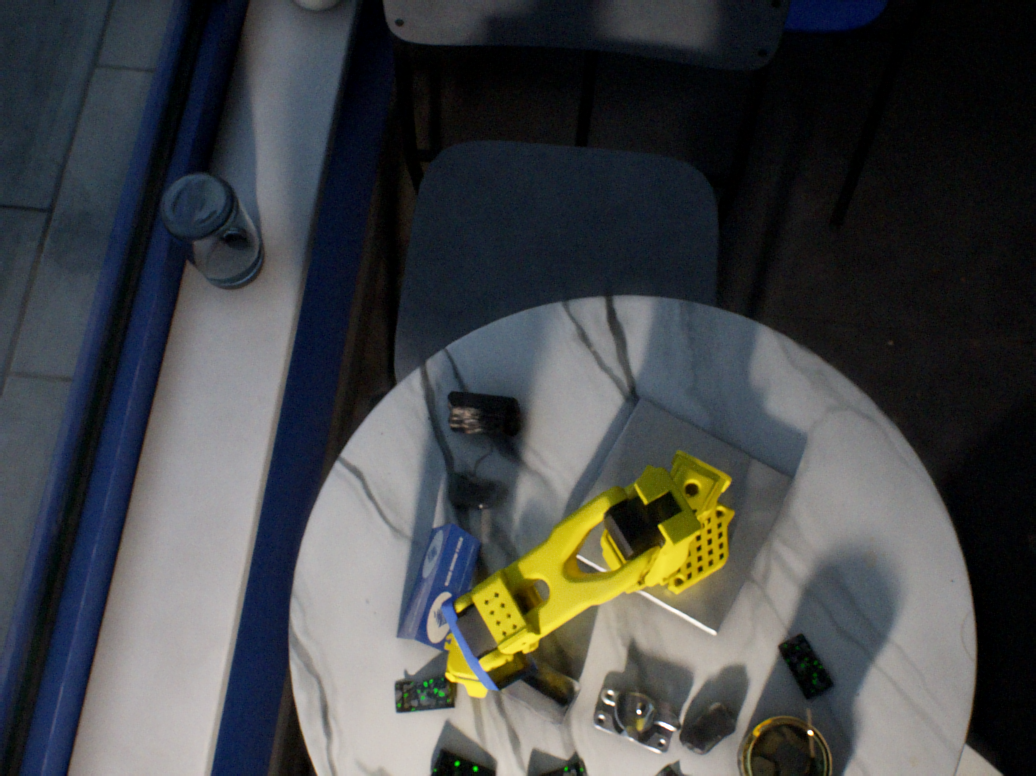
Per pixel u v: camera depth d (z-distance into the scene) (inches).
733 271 72.30
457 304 52.19
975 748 62.81
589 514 27.77
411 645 36.25
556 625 28.54
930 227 73.35
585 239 53.37
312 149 50.62
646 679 35.91
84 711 42.71
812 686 35.51
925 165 74.84
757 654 36.16
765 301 71.63
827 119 75.97
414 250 52.95
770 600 36.72
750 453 38.33
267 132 50.90
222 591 44.21
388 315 71.29
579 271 52.84
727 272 72.28
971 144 75.37
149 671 43.20
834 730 35.40
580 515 27.89
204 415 46.55
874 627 36.44
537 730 35.40
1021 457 68.31
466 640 29.35
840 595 36.78
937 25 78.47
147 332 45.69
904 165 74.84
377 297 71.69
